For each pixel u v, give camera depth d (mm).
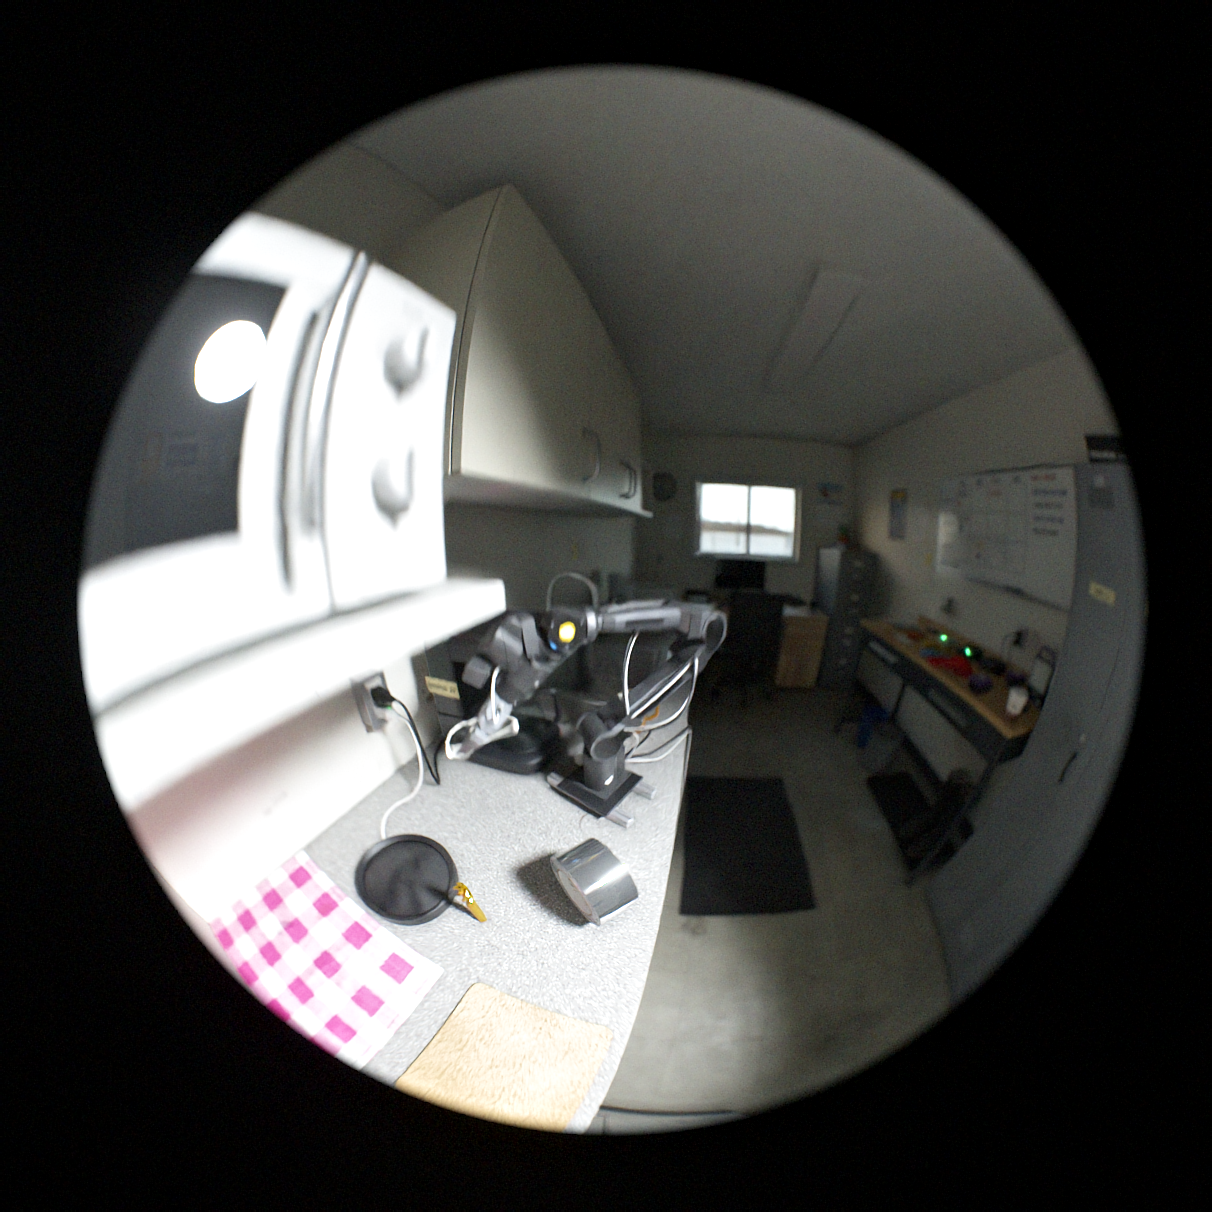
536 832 466
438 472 230
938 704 881
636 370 1648
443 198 294
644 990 521
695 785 1616
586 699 944
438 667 584
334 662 135
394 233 272
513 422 436
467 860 383
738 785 1577
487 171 238
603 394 855
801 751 1794
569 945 258
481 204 231
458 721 607
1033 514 535
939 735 1200
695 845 1202
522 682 445
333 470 137
